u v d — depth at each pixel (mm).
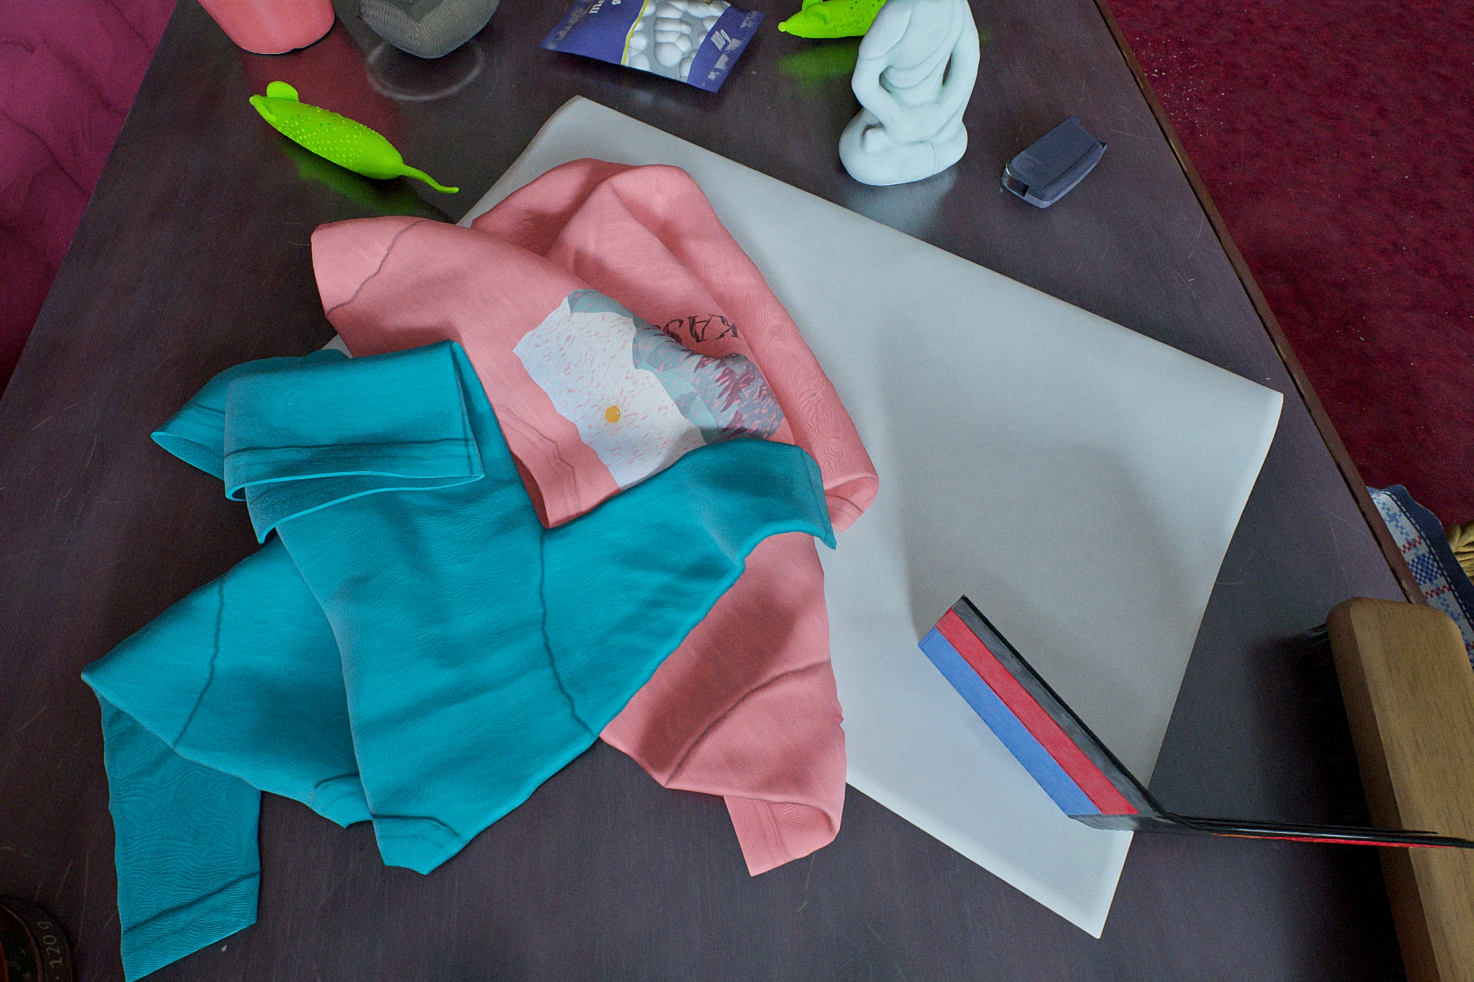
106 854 301
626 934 290
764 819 306
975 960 287
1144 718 330
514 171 480
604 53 526
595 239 401
